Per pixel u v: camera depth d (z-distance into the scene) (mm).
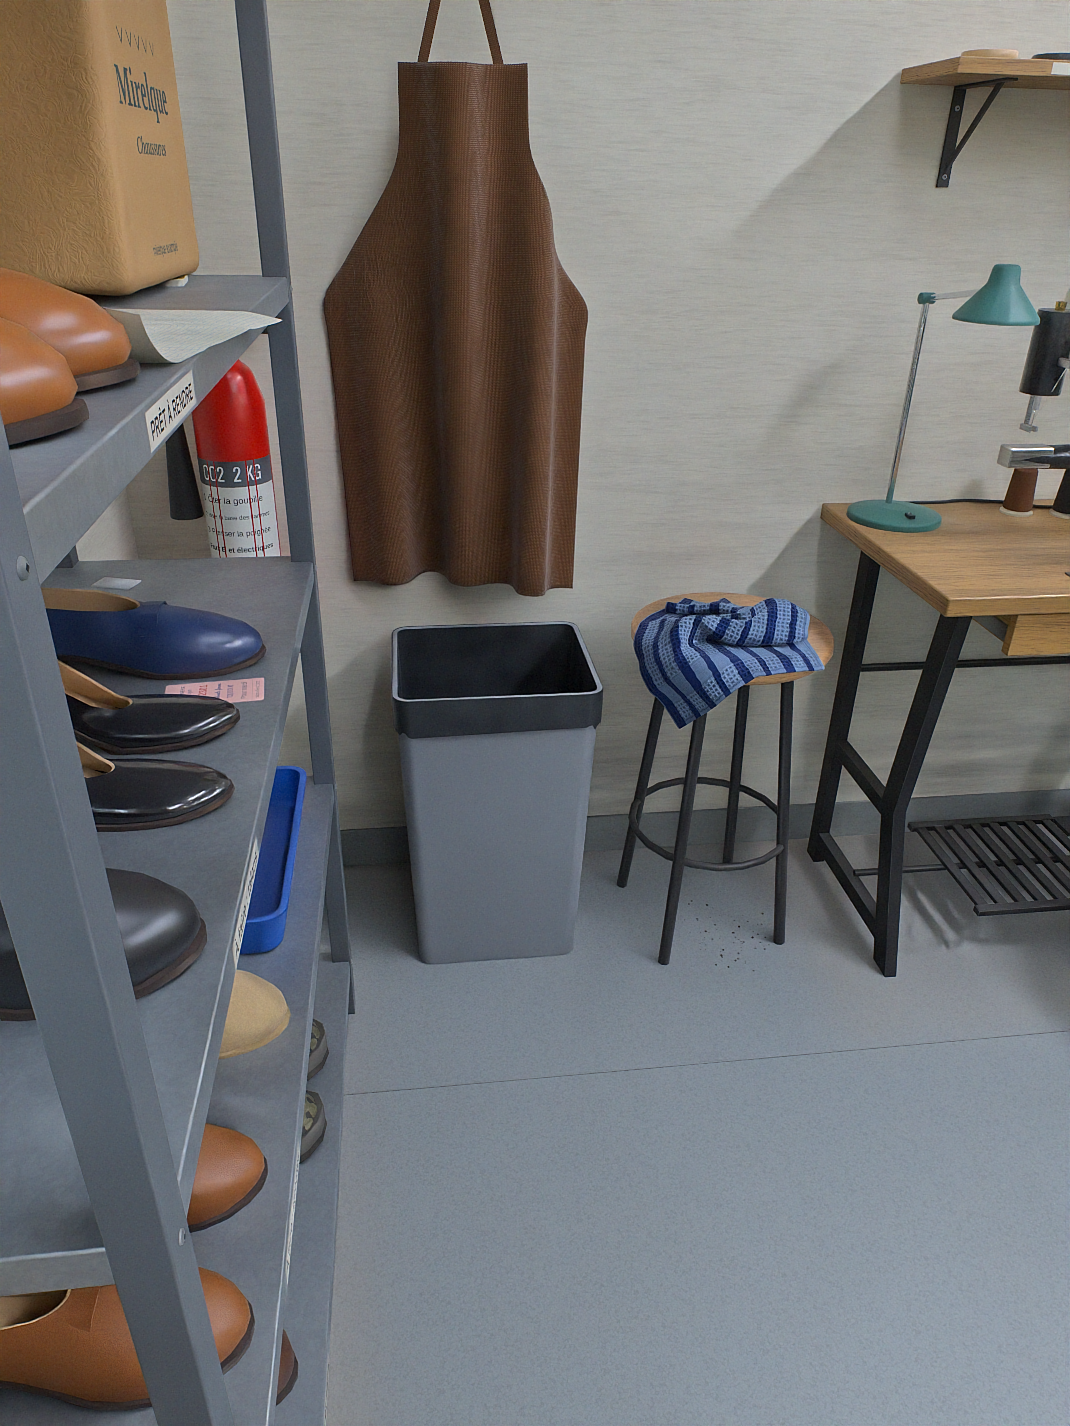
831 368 1716
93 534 1480
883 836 1787
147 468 1651
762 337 1677
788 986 1782
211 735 886
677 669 1554
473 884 1728
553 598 1852
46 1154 514
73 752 368
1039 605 1431
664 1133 1500
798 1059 1633
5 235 842
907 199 1603
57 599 1020
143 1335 499
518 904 1764
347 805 2008
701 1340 1231
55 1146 518
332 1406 1156
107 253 851
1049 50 1527
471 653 1815
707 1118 1526
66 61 785
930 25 1491
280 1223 857
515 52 1442
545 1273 1303
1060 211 1641
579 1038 1665
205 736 883
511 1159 1455
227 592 1216
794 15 1463
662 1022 1700
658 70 1475
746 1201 1402
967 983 1797
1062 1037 1685
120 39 847
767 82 1500
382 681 1888
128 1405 719
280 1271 819
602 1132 1500
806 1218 1380
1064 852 2160
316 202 1500
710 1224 1369
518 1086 1574
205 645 999
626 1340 1229
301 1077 997
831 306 1667
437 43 1425
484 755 1598
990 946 1886
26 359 409
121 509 1630
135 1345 502
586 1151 1470
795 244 1613
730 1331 1241
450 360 1548
